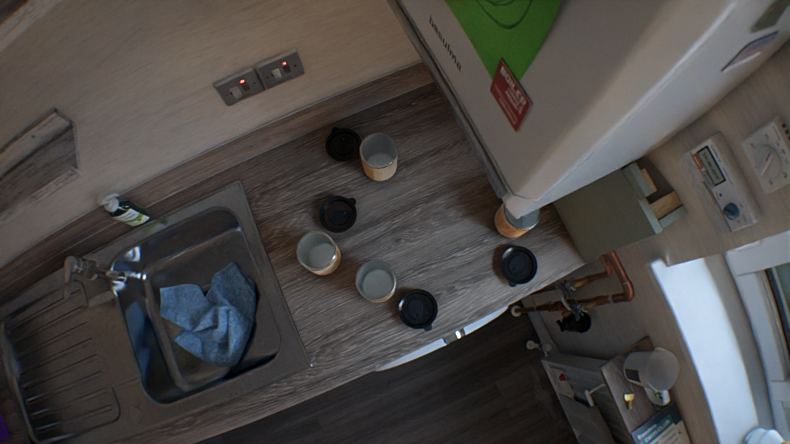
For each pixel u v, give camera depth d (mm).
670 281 797
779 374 650
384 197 1027
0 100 487
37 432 851
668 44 228
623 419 906
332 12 739
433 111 1088
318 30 769
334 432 1705
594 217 858
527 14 342
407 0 611
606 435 1058
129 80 645
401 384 1760
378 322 951
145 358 969
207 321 1029
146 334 1022
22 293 953
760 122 456
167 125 810
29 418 861
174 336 1066
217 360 1016
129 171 881
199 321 1033
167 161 925
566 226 1000
